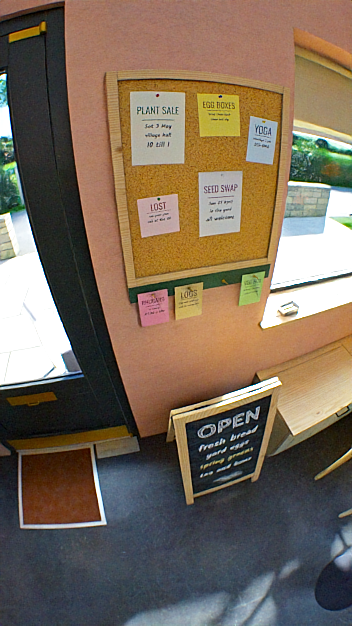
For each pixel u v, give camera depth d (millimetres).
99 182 641
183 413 885
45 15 310
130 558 912
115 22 368
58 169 607
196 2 360
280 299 1304
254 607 610
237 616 577
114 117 526
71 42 377
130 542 995
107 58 434
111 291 859
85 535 1004
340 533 868
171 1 350
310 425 1124
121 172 621
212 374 1324
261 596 663
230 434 996
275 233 875
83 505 1160
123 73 457
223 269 907
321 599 537
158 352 1102
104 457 1444
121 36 401
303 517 1024
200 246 835
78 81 454
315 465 1289
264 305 1121
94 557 896
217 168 690
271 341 1310
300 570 747
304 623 434
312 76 670
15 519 1000
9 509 1046
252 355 1331
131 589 748
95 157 596
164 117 563
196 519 1113
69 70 427
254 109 595
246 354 1307
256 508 1131
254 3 368
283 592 654
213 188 724
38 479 1259
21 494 1149
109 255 781
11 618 406
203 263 878
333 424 1507
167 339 1069
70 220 706
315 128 822
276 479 1265
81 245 764
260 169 721
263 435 1078
